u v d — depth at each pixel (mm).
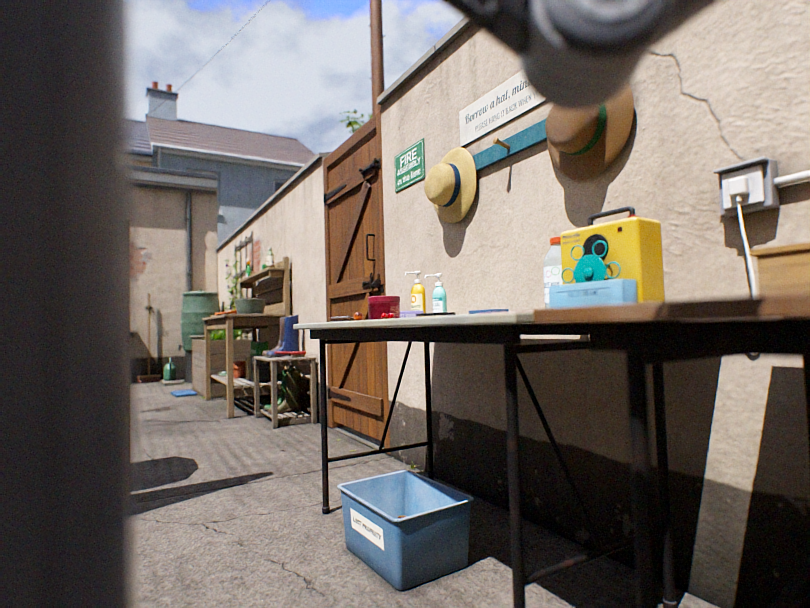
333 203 3501
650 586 648
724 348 542
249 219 5649
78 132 198
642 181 1403
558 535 1644
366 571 1440
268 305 4803
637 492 659
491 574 1402
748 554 1167
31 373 177
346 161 3295
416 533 1344
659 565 1361
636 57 369
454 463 2205
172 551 1609
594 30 355
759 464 1146
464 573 1412
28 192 179
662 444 1214
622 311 598
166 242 7378
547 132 1542
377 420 2900
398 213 2649
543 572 1000
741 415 1180
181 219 7499
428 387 2153
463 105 2141
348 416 3275
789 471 1095
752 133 1158
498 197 1942
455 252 2195
